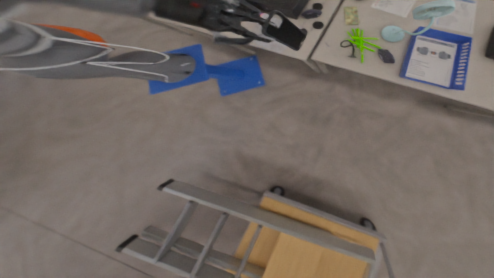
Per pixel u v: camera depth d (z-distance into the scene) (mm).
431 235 1037
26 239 1025
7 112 1290
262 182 1133
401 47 699
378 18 750
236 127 1256
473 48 698
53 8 1638
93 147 1206
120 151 1197
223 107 1307
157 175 1145
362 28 731
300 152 1197
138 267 982
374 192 1114
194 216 1067
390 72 660
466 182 1136
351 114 1291
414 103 1322
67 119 1273
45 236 1030
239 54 1468
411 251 1010
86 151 1196
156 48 1487
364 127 1258
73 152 1194
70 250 1008
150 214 1070
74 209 1078
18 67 410
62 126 1255
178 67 762
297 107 1309
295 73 1408
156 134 1237
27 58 410
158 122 1267
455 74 646
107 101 1321
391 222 1059
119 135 1234
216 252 862
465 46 662
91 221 1057
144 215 1068
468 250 1012
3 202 1090
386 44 703
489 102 619
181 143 1216
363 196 1106
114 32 1544
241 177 1143
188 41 1512
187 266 792
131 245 816
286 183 1131
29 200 1094
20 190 1113
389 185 1128
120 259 994
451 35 669
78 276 968
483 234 1039
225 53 1471
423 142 1223
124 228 1045
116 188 1119
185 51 868
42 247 1012
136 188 1119
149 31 1548
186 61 802
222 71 1123
